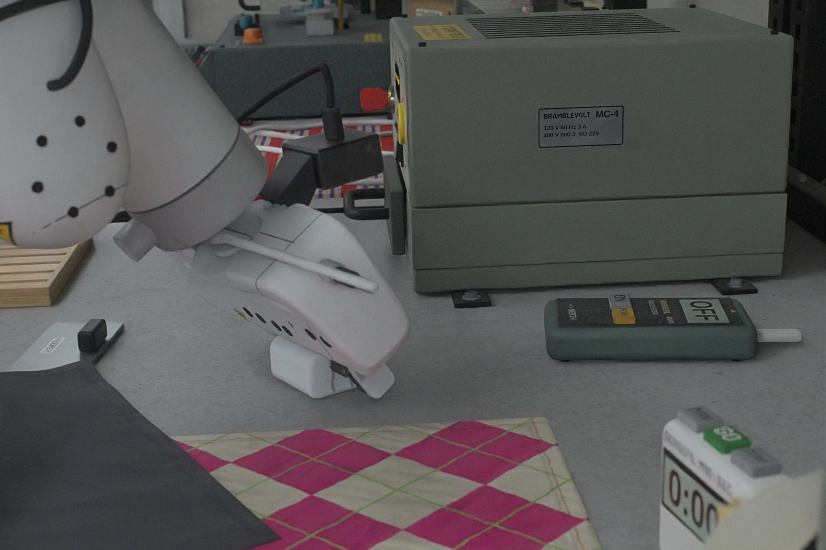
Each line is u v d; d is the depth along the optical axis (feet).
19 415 2.323
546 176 2.977
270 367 2.632
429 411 2.388
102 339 2.752
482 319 2.885
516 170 2.968
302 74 2.373
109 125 1.856
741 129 2.977
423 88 2.900
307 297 2.088
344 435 2.287
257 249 2.079
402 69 3.024
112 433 2.307
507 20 3.408
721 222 3.037
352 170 2.372
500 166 2.963
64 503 2.042
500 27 3.241
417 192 2.967
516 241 3.016
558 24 3.277
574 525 1.942
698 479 1.685
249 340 2.794
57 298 3.125
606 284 3.109
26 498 2.046
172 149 2.107
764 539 1.100
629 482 2.082
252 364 2.651
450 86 2.903
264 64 5.377
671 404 2.387
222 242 2.186
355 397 2.464
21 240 1.841
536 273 3.042
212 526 1.963
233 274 2.185
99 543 1.911
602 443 2.230
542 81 2.914
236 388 2.525
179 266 2.592
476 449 2.215
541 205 2.996
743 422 2.298
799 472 2.098
